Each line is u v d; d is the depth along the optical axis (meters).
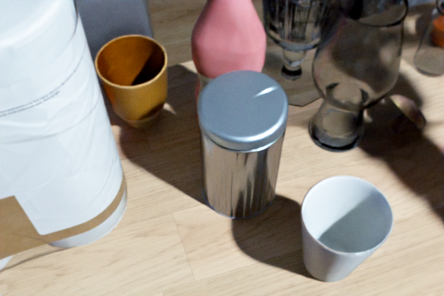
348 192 0.523
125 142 0.654
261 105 0.492
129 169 0.636
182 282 0.571
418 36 0.724
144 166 0.638
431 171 0.628
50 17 0.357
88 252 0.588
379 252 0.582
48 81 0.385
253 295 0.563
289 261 0.579
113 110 0.635
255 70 0.560
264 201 0.588
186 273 0.575
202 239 0.593
